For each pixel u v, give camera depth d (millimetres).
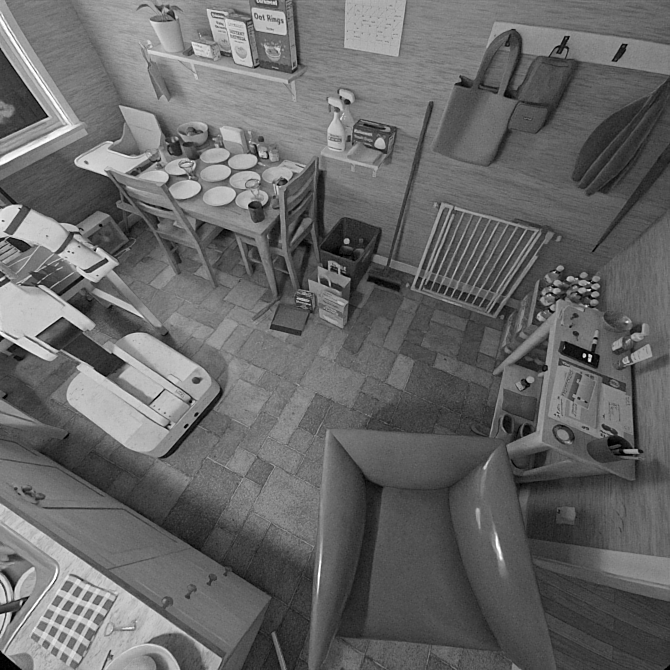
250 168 2177
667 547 915
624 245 1765
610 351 1353
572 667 1383
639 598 1514
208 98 2131
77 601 798
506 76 1336
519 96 1373
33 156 2119
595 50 1233
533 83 1315
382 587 1148
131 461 1816
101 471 1785
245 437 1898
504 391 1890
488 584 1038
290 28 1517
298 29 1600
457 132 1565
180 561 1277
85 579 829
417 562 1180
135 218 2941
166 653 718
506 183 1763
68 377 2097
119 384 1714
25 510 1042
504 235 2017
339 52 1602
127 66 2207
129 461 1815
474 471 1213
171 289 2522
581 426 1173
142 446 1582
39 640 754
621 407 1214
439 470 1204
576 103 1386
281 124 2055
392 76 1587
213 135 2363
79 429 1912
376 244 2552
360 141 1799
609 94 1324
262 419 1959
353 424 1949
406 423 1956
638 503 1057
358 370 2151
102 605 796
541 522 1491
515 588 989
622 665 1383
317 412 1988
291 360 2187
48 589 815
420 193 2031
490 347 2262
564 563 1246
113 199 2704
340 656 1392
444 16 1343
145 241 2824
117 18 1962
